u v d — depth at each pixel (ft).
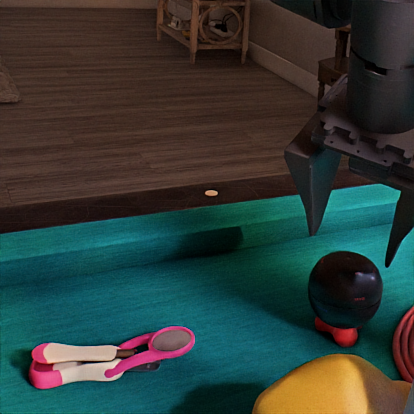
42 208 2.212
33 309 1.918
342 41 11.298
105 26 18.357
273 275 2.207
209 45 15.267
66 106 11.627
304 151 1.683
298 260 2.314
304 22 14.003
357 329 1.968
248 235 2.312
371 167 1.592
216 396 1.653
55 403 1.583
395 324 2.009
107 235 2.080
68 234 2.063
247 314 1.989
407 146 1.594
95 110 11.566
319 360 1.411
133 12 20.749
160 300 2.016
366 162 1.586
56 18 18.785
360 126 1.643
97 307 1.954
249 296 2.079
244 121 11.734
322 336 1.921
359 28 1.518
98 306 1.959
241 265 2.248
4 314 1.884
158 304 1.996
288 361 1.803
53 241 2.015
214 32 16.705
